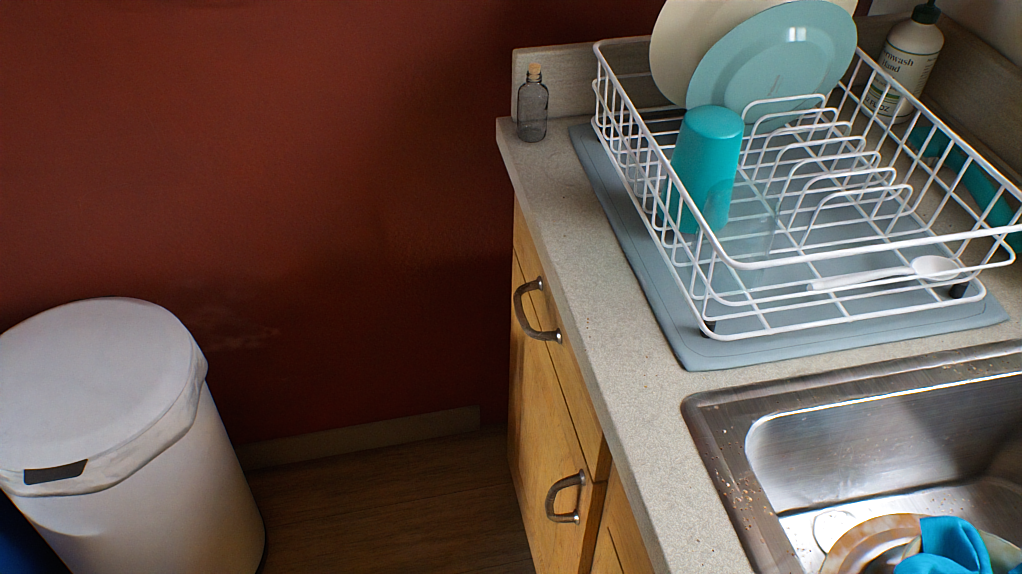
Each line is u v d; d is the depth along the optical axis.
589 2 1.118
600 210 0.915
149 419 1.082
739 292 0.784
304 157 1.193
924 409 0.756
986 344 0.771
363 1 1.045
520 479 1.494
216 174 1.181
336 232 1.308
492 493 1.671
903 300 0.813
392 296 1.442
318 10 1.040
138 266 1.268
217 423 1.289
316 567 1.546
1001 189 0.762
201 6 1.005
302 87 1.112
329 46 1.078
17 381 1.089
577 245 0.870
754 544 0.613
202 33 1.029
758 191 0.909
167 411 1.104
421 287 1.442
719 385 0.731
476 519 1.626
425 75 1.141
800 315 0.795
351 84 1.125
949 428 0.791
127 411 1.073
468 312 1.518
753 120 0.934
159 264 1.275
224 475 1.316
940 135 0.984
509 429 1.508
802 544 0.813
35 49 0.998
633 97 1.057
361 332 1.491
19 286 1.246
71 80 1.035
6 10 0.960
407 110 1.175
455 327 1.540
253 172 1.192
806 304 0.773
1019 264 0.861
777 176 0.965
